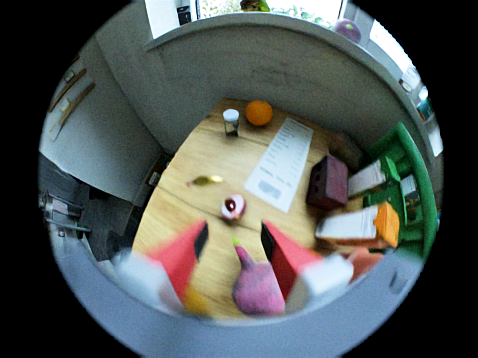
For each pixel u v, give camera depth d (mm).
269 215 156
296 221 151
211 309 90
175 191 169
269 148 206
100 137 316
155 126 627
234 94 302
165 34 98
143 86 311
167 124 566
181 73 255
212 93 317
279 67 185
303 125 243
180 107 414
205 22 87
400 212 52
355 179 123
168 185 173
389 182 63
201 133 223
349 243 76
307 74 171
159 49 158
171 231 141
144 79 273
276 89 244
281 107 289
